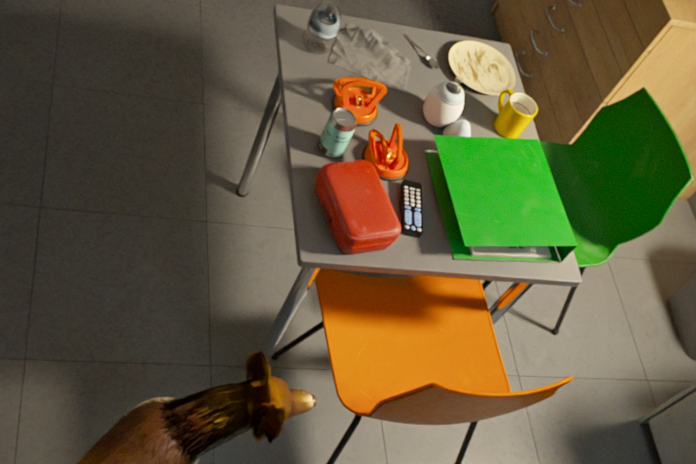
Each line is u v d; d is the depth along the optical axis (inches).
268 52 124.60
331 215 70.64
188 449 66.77
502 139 81.26
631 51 107.69
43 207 98.59
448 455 96.94
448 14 143.27
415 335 83.10
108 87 111.55
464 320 85.22
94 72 112.23
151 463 64.50
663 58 106.51
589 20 117.11
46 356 88.80
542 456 100.74
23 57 109.94
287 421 93.14
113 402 88.29
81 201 100.60
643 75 108.84
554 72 124.61
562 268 78.27
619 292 119.59
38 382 87.02
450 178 76.84
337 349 78.50
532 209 77.15
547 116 125.50
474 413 70.96
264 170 111.92
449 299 86.21
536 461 100.10
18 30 112.20
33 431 84.16
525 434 101.71
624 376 111.41
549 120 124.89
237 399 67.68
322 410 95.18
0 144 101.51
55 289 93.32
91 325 92.28
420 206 76.08
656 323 118.48
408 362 81.21
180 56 118.67
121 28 118.15
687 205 134.82
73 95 109.02
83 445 84.90
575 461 101.78
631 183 95.93
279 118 117.94
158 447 65.14
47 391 86.80
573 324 113.67
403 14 139.48
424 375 80.95
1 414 84.11
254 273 102.50
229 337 96.66
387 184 77.33
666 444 102.72
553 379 107.55
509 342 108.65
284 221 108.27
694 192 133.77
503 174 78.71
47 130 104.74
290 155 75.68
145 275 97.74
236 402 67.65
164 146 108.99
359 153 78.40
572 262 79.09
